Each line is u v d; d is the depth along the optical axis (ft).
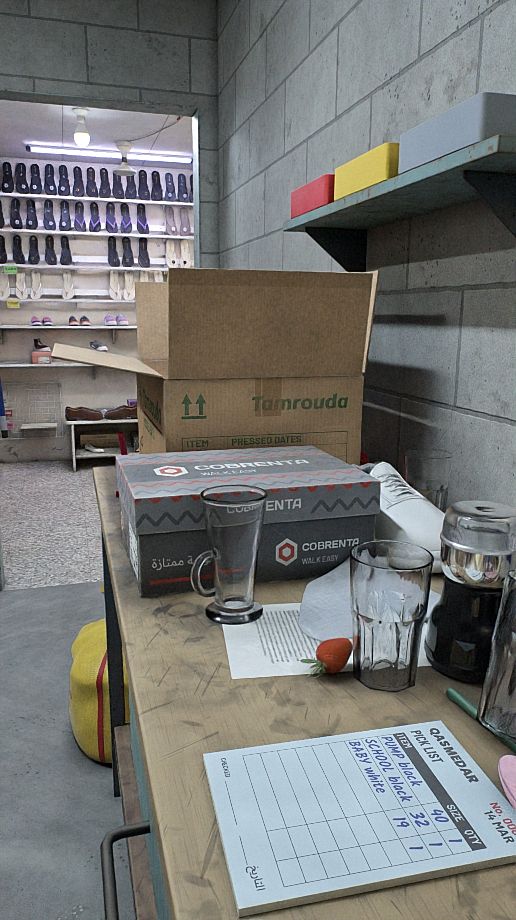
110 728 5.599
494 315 3.537
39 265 16.935
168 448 3.688
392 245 4.581
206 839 1.514
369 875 1.396
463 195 3.490
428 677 2.199
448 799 1.617
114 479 4.774
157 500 2.717
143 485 2.884
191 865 1.443
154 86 8.936
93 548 11.578
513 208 2.982
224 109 8.855
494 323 3.541
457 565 2.133
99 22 8.598
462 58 3.688
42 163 16.809
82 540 11.980
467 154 2.748
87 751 5.994
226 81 8.675
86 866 4.932
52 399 18.079
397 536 3.113
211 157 9.329
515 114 2.723
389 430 4.773
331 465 3.294
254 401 3.765
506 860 1.452
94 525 12.829
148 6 8.716
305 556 2.986
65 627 8.668
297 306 3.637
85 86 8.707
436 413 4.149
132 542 2.965
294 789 1.647
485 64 3.496
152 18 8.758
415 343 4.352
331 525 2.992
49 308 17.573
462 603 2.158
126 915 4.534
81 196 16.919
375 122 4.725
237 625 2.553
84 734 5.931
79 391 18.232
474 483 3.796
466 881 1.408
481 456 3.717
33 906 4.597
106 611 5.265
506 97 2.697
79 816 5.421
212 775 1.694
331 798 1.617
